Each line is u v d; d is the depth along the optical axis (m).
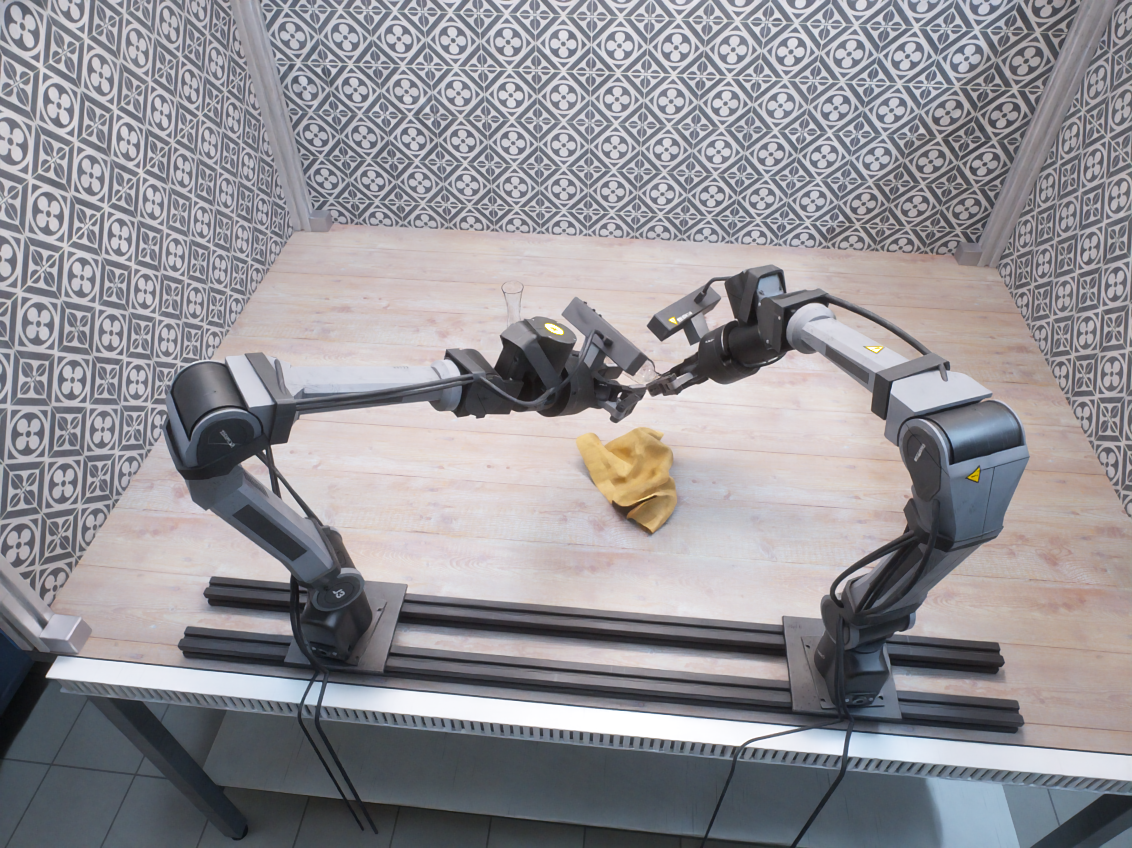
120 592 1.064
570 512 1.163
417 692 0.964
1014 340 1.454
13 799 1.641
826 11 1.349
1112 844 1.572
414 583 1.075
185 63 1.276
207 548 1.117
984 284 1.585
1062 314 1.367
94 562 1.100
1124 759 0.900
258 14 1.433
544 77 1.480
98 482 1.132
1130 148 1.204
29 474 0.996
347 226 1.752
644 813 1.409
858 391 1.354
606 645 1.006
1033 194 1.493
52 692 1.814
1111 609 1.041
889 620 0.805
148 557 1.106
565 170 1.612
